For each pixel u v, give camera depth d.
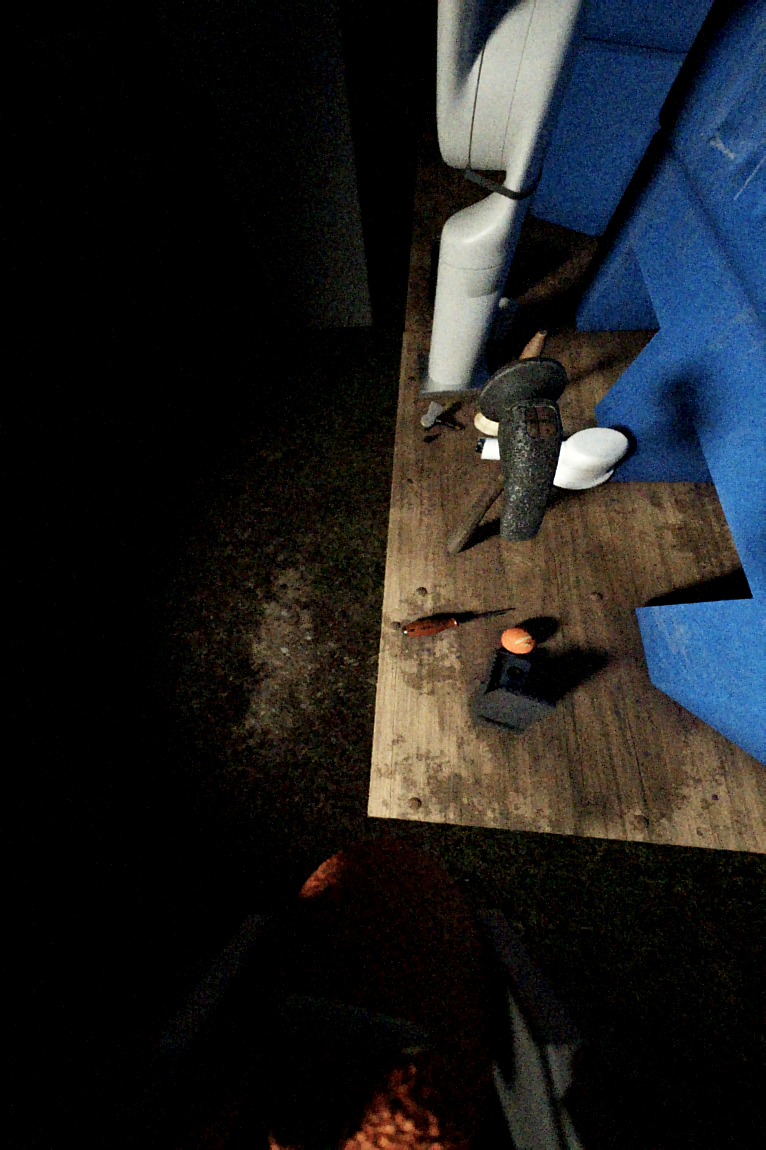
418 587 0.405
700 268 0.293
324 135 0.849
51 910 0.764
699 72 0.295
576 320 0.526
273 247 1.109
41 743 0.889
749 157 0.252
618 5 0.415
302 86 0.771
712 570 0.387
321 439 1.214
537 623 0.379
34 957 0.733
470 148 0.257
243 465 1.196
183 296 1.577
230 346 1.424
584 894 0.702
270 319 1.464
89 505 1.169
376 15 2.948
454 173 0.762
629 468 0.381
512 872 0.728
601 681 0.352
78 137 1.029
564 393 0.500
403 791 0.329
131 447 1.264
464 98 0.229
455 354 0.446
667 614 0.313
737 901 0.686
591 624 0.374
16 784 0.865
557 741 0.335
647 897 0.688
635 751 0.327
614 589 0.387
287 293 1.267
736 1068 0.603
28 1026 0.693
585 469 0.373
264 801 0.811
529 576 0.400
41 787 0.858
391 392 1.279
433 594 0.400
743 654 0.240
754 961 0.637
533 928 0.693
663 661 0.316
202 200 1.926
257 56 0.730
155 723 0.893
